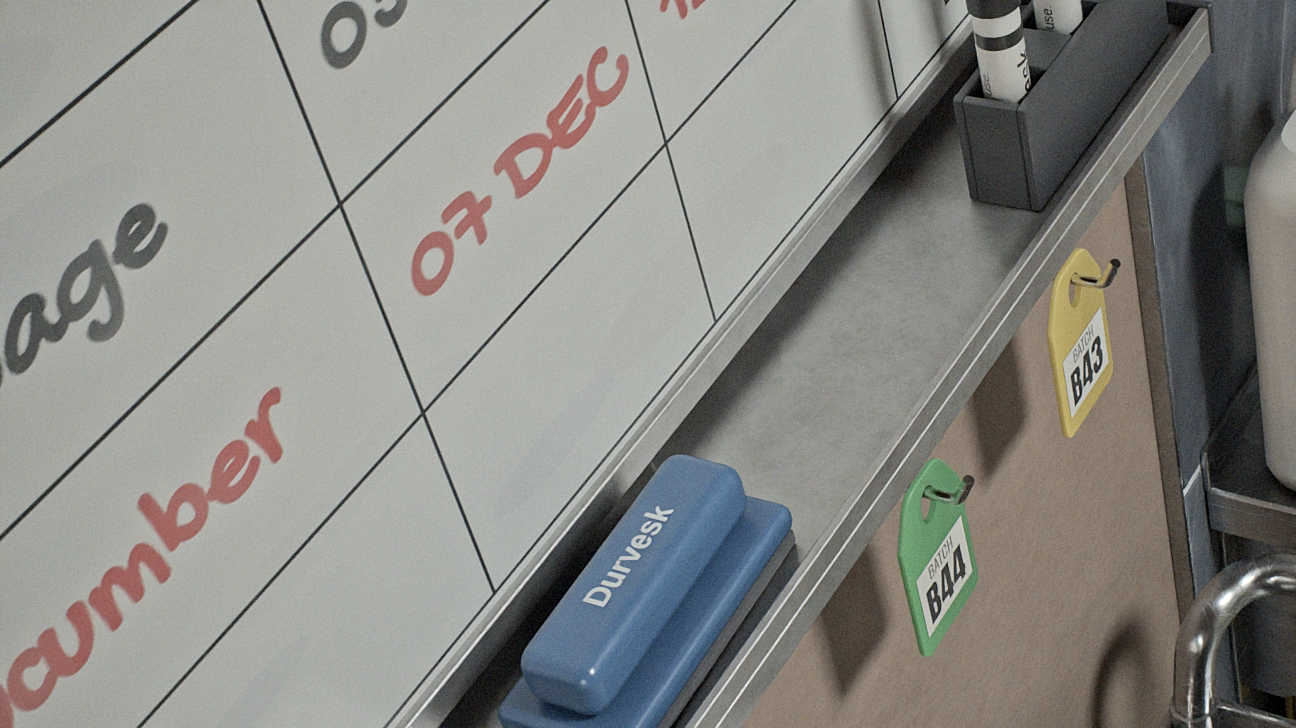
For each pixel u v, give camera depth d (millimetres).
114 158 570
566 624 709
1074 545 1198
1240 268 1294
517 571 751
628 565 722
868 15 870
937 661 1084
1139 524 1271
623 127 750
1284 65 1286
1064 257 866
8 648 574
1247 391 1334
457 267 693
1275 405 1256
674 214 786
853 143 880
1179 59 921
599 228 751
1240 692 1442
